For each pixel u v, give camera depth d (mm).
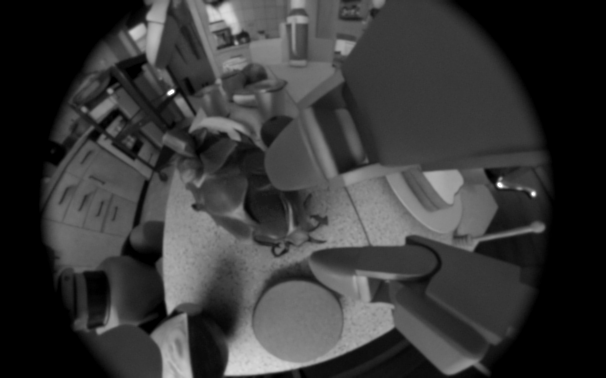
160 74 2779
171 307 88
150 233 180
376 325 87
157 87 960
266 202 70
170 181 1050
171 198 143
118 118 549
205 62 1751
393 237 124
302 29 265
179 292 96
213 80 2225
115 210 566
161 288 149
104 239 440
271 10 684
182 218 132
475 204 142
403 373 168
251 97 208
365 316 92
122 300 74
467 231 121
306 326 82
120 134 452
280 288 96
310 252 120
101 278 65
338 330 80
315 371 226
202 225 129
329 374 219
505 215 220
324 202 141
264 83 154
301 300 92
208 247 119
